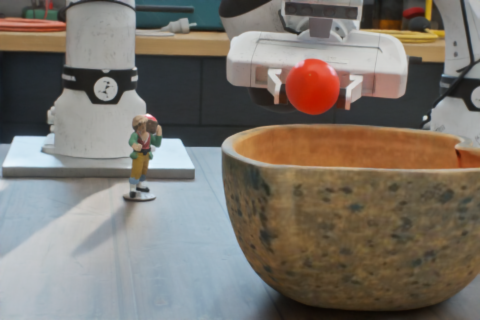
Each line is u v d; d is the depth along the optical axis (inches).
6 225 53.04
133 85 69.71
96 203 58.66
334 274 39.35
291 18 51.12
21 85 123.33
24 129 124.22
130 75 69.26
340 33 50.84
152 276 45.26
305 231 38.61
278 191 38.00
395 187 38.16
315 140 48.52
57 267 46.07
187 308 41.19
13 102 123.53
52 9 109.88
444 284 40.70
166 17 106.53
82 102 68.59
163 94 125.78
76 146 68.74
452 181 38.45
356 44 49.47
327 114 128.94
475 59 71.57
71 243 50.10
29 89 123.53
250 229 39.43
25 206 57.30
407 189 38.20
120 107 69.06
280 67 48.08
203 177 67.09
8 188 61.67
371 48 49.42
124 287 43.57
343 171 37.96
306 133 48.31
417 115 130.53
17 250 48.53
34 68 123.21
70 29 68.59
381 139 48.55
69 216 55.42
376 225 38.60
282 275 39.48
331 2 48.03
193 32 106.18
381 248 38.99
